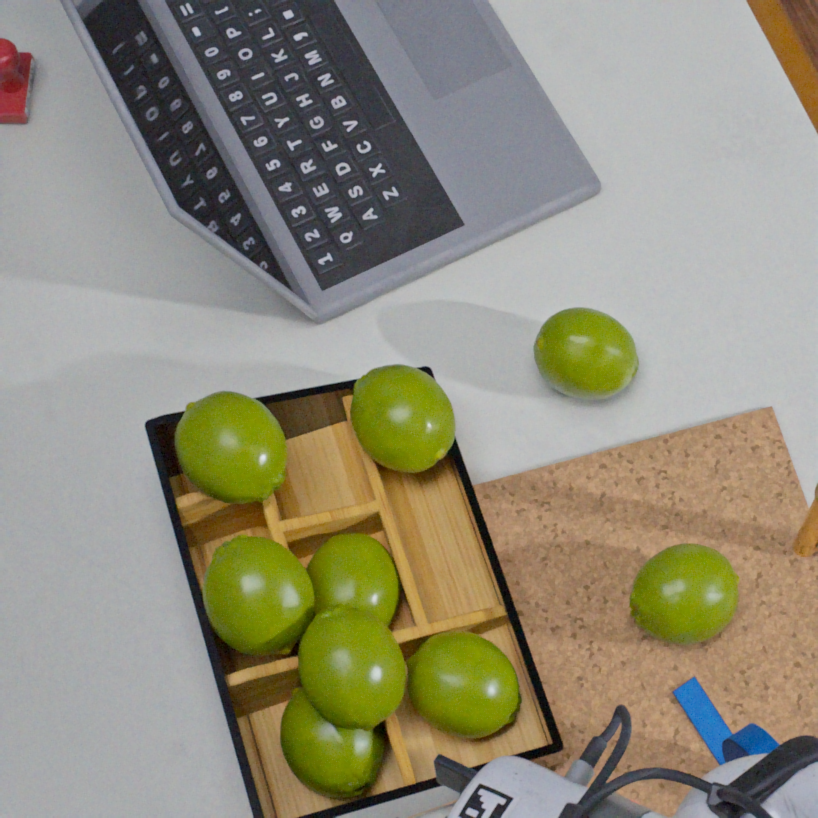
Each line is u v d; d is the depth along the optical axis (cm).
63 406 125.1
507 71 136.3
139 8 131.3
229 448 110.6
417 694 111.7
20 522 121.6
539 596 121.0
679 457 125.6
